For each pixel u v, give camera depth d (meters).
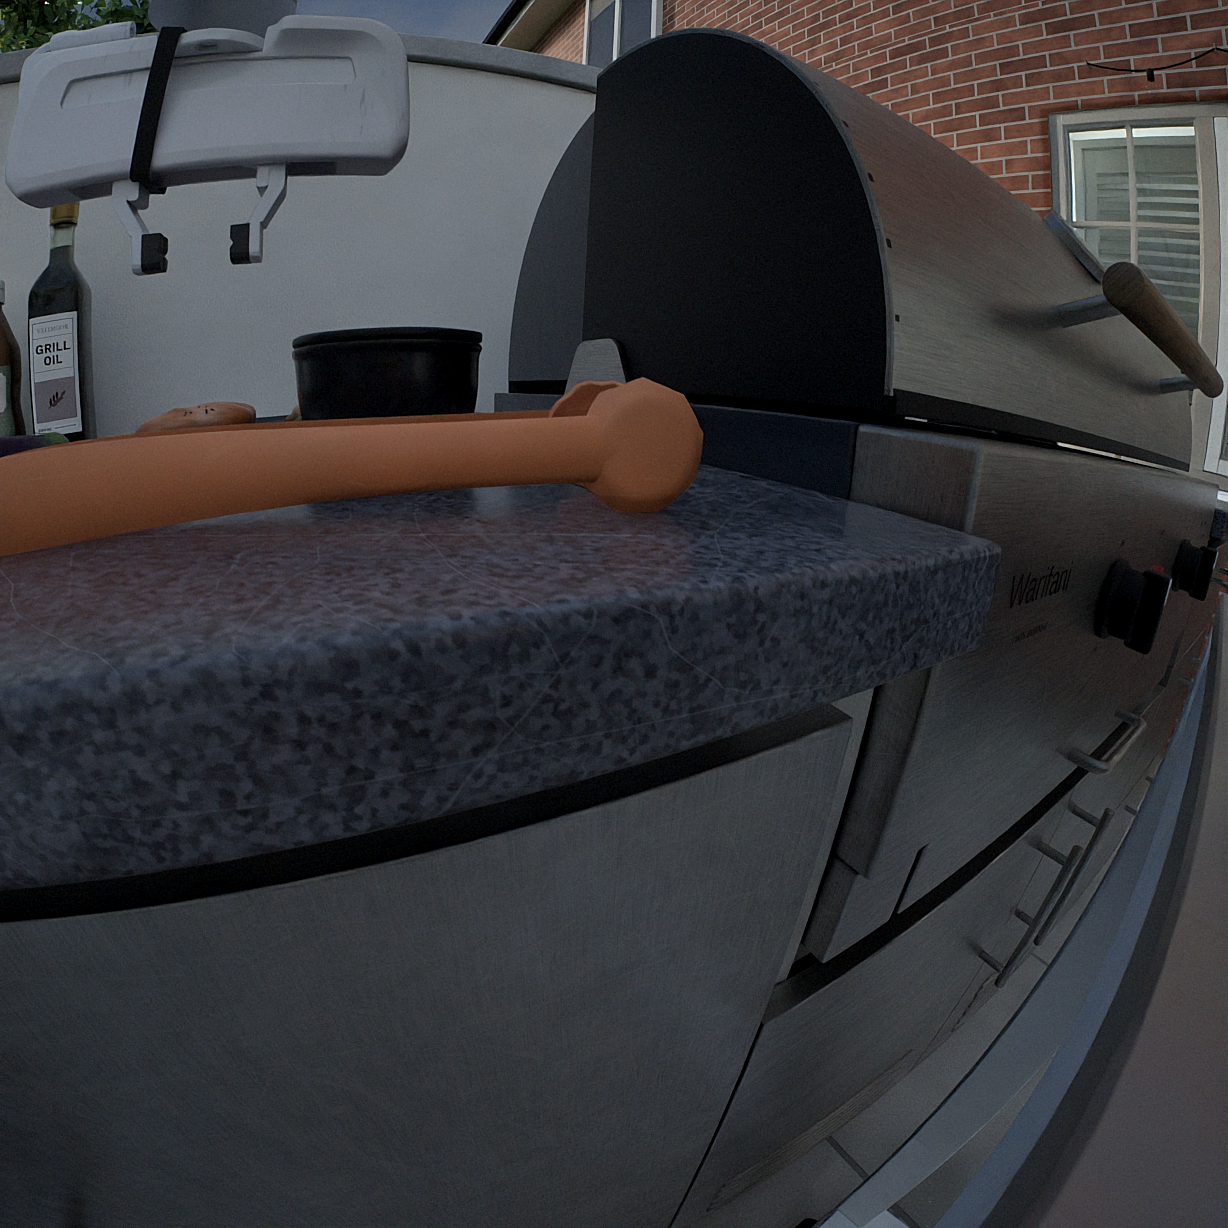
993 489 0.202
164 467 0.138
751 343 0.294
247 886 0.118
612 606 0.112
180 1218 0.136
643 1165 0.300
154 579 0.113
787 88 0.228
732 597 0.125
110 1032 0.106
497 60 0.554
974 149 1.695
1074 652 0.316
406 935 0.143
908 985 0.404
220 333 0.546
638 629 0.115
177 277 0.499
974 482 0.195
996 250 0.262
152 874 0.115
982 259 0.251
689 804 0.177
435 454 0.156
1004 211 0.289
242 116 0.185
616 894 0.176
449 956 0.152
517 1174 0.228
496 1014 0.171
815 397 0.263
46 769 0.069
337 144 0.210
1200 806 0.070
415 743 0.100
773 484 0.264
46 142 0.143
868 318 0.228
